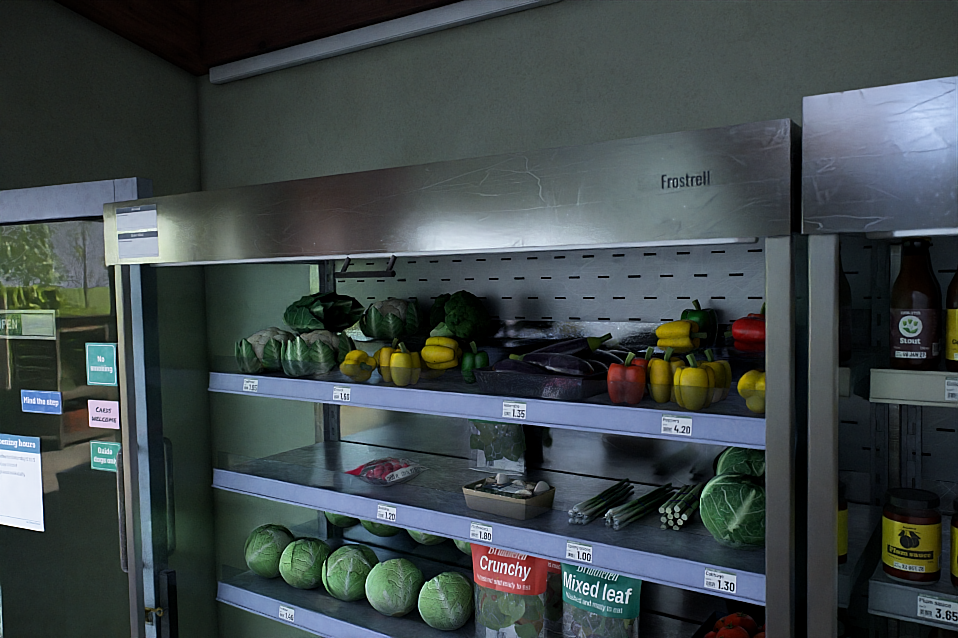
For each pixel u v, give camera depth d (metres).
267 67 2.617
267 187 1.450
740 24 1.776
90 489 2.573
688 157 0.999
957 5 1.540
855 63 1.648
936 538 1.102
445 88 2.252
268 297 2.730
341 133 2.492
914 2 1.581
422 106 2.302
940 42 1.560
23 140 2.385
